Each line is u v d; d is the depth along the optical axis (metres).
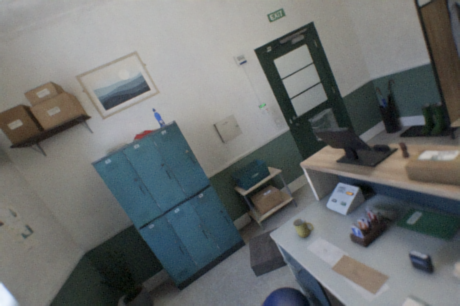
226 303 2.144
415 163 0.883
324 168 1.370
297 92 3.400
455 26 2.223
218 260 2.740
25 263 1.846
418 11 2.409
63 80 2.460
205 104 2.962
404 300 0.829
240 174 3.119
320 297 1.298
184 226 2.547
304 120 3.456
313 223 1.460
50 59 2.410
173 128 2.426
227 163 3.111
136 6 2.623
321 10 3.393
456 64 2.664
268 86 3.221
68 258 2.357
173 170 2.460
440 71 2.588
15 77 2.330
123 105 2.653
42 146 2.448
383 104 3.542
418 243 1.000
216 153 3.061
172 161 2.449
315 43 3.396
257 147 3.225
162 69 2.765
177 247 2.541
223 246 2.713
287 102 3.340
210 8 2.886
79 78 2.496
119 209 2.738
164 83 2.784
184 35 2.813
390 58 3.367
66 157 2.525
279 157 3.367
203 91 2.941
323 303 1.310
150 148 2.369
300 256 1.260
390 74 3.488
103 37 2.545
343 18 3.527
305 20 3.323
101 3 2.510
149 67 2.717
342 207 1.415
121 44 2.606
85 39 2.493
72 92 2.495
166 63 2.774
